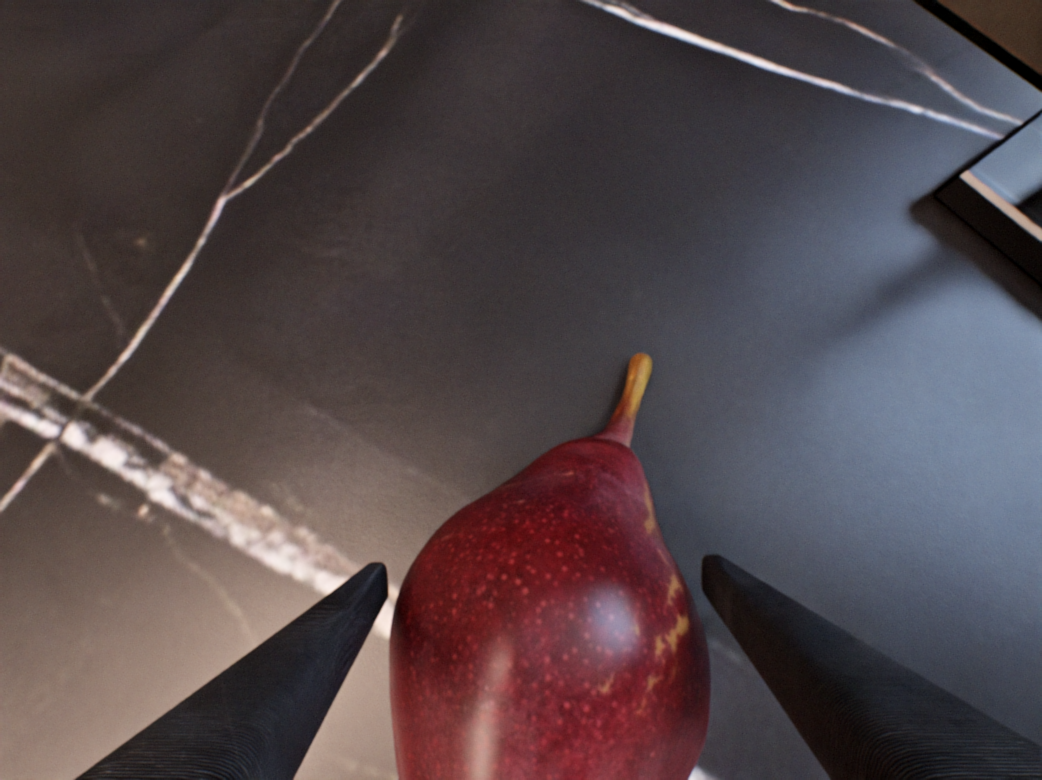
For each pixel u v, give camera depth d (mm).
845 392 141
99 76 189
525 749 63
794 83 173
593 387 145
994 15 306
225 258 163
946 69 172
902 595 125
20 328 159
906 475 133
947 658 121
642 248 157
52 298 162
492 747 64
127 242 167
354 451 142
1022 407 137
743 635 72
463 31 187
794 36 179
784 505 133
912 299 148
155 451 145
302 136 176
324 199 168
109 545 138
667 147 168
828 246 154
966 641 122
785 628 63
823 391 141
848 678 53
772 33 180
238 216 168
